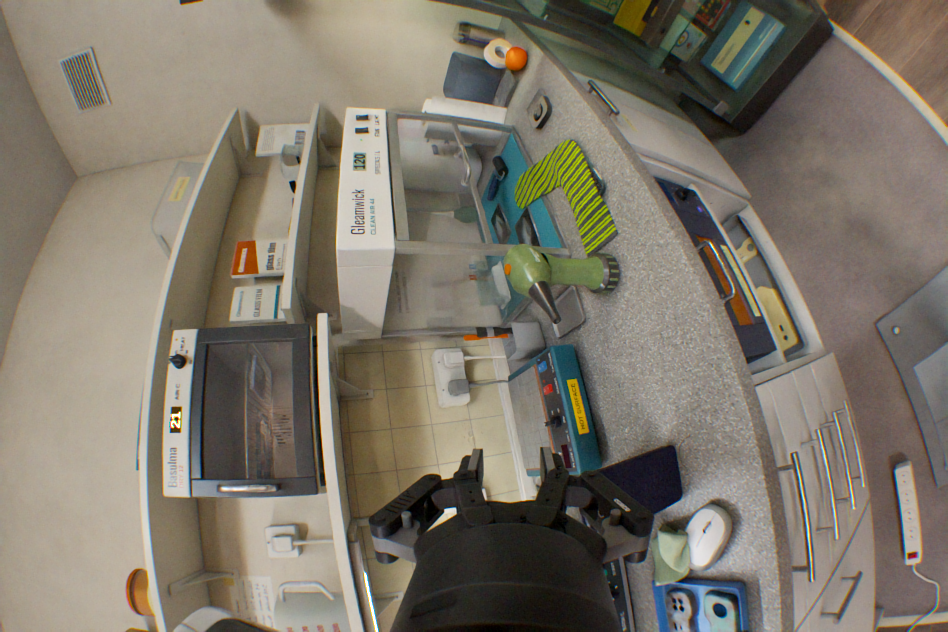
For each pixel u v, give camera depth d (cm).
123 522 48.9
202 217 72.1
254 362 60.2
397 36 81.1
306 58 80.5
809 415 41.6
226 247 87.1
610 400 54.8
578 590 7.3
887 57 25.8
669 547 35.2
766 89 64.1
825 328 67.3
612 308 53.8
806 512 26.9
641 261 46.8
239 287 75.9
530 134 73.2
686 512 37.8
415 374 86.5
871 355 52.3
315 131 91.3
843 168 53.5
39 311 57.4
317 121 93.5
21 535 31.8
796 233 74.0
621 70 92.9
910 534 28.6
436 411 83.8
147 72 61.5
